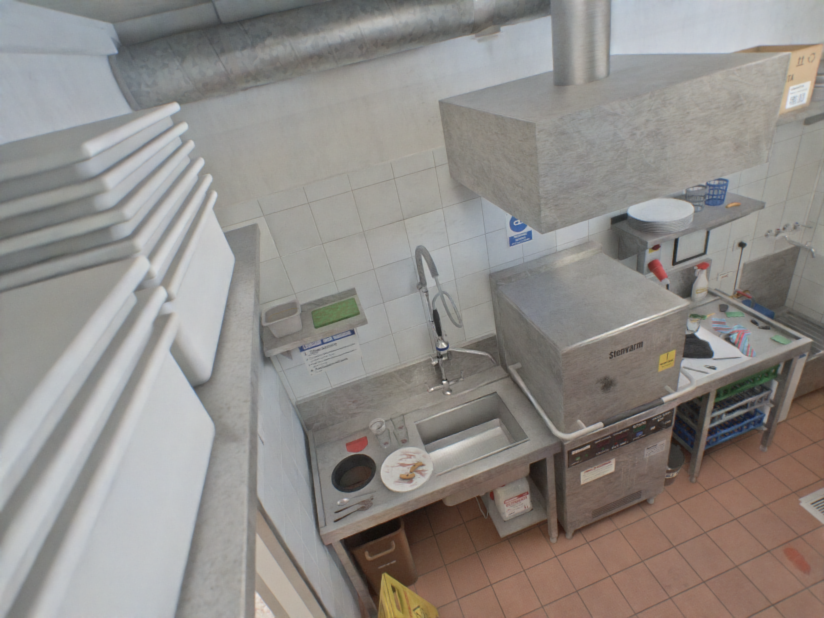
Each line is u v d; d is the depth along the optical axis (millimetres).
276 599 1614
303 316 2218
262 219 2008
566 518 2519
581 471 2340
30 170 366
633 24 2077
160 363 344
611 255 2672
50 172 381
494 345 2691
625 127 1356
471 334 2649
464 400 2585
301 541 1763
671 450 2879
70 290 331
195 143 1802
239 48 1482
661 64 1653
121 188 441
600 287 2211
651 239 2322
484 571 2628
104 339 306
